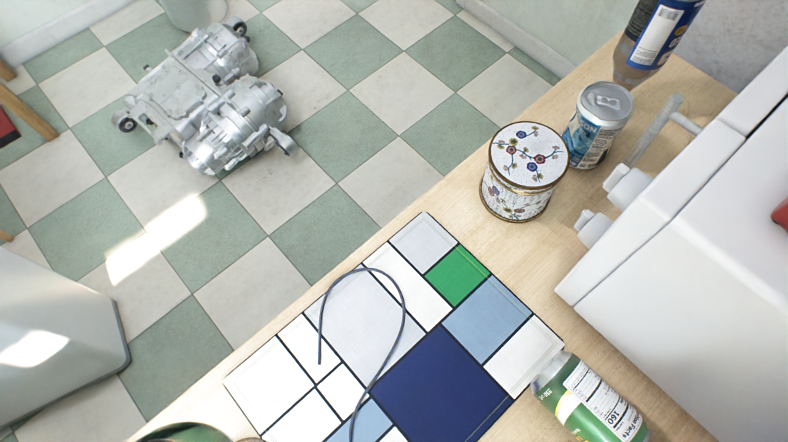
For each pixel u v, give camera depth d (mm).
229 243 1634
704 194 358
